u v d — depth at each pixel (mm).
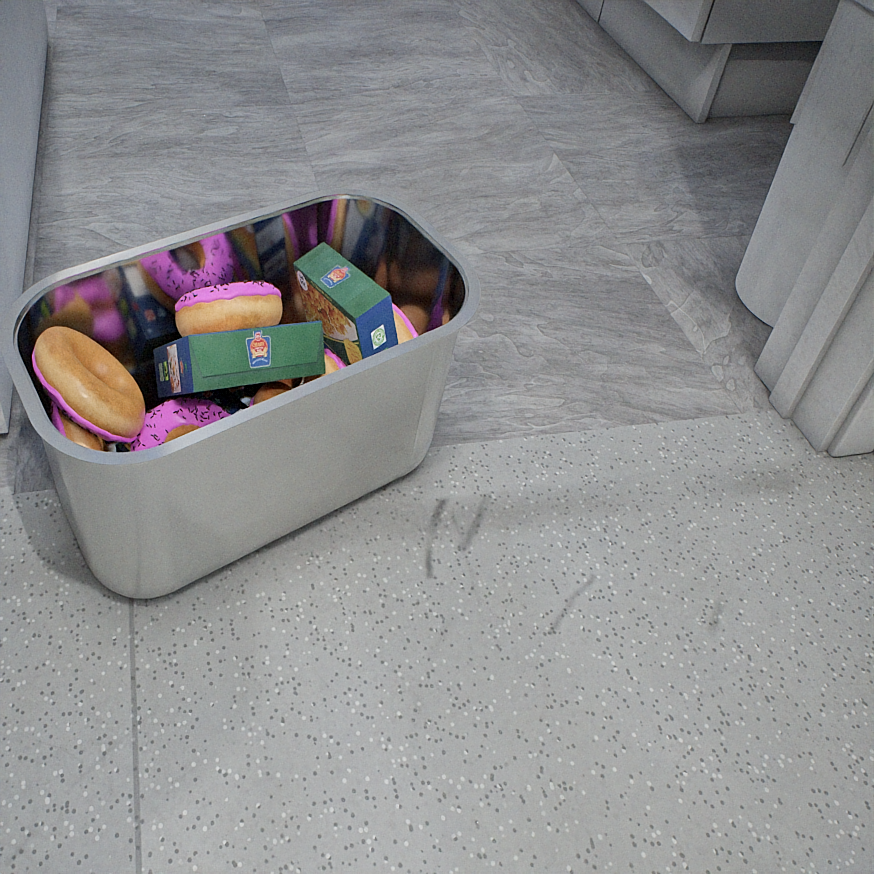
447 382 849
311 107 1240
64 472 577
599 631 663
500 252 1010
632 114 1278
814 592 699
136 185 1071
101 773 568
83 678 614
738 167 1183
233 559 671
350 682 622
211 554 647
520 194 1103
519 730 604
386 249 768
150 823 548
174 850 538
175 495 579
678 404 845
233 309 645
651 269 1002
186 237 694
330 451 653
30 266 945
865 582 708
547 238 1036
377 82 1308
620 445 802
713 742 606
